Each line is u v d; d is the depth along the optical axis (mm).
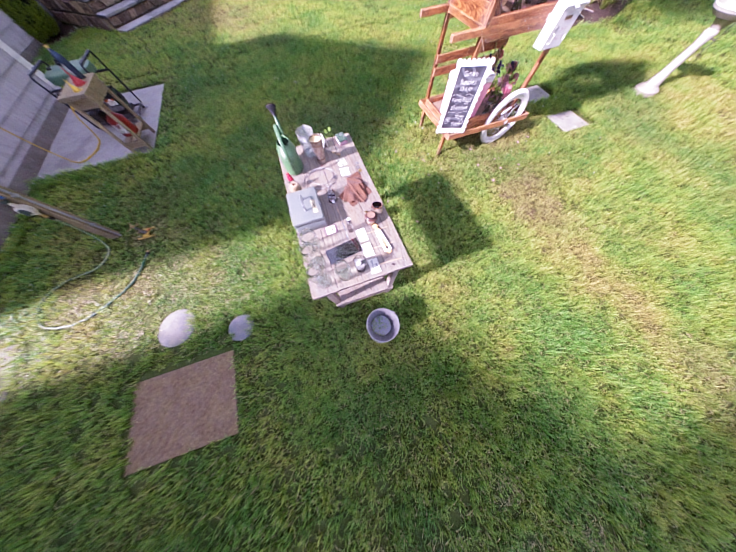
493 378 1296
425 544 1030
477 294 1527
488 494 1091
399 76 2794
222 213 1931
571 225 1720
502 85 1731
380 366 1370
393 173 2081
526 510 1044
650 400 1216
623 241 1640
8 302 1704
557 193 1868
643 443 1134
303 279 1655
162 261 1806
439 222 1775
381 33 3348
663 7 3217
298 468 1151
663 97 2282
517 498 1079
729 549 969
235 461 1200
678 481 1067
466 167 2049
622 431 1143
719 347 1306
